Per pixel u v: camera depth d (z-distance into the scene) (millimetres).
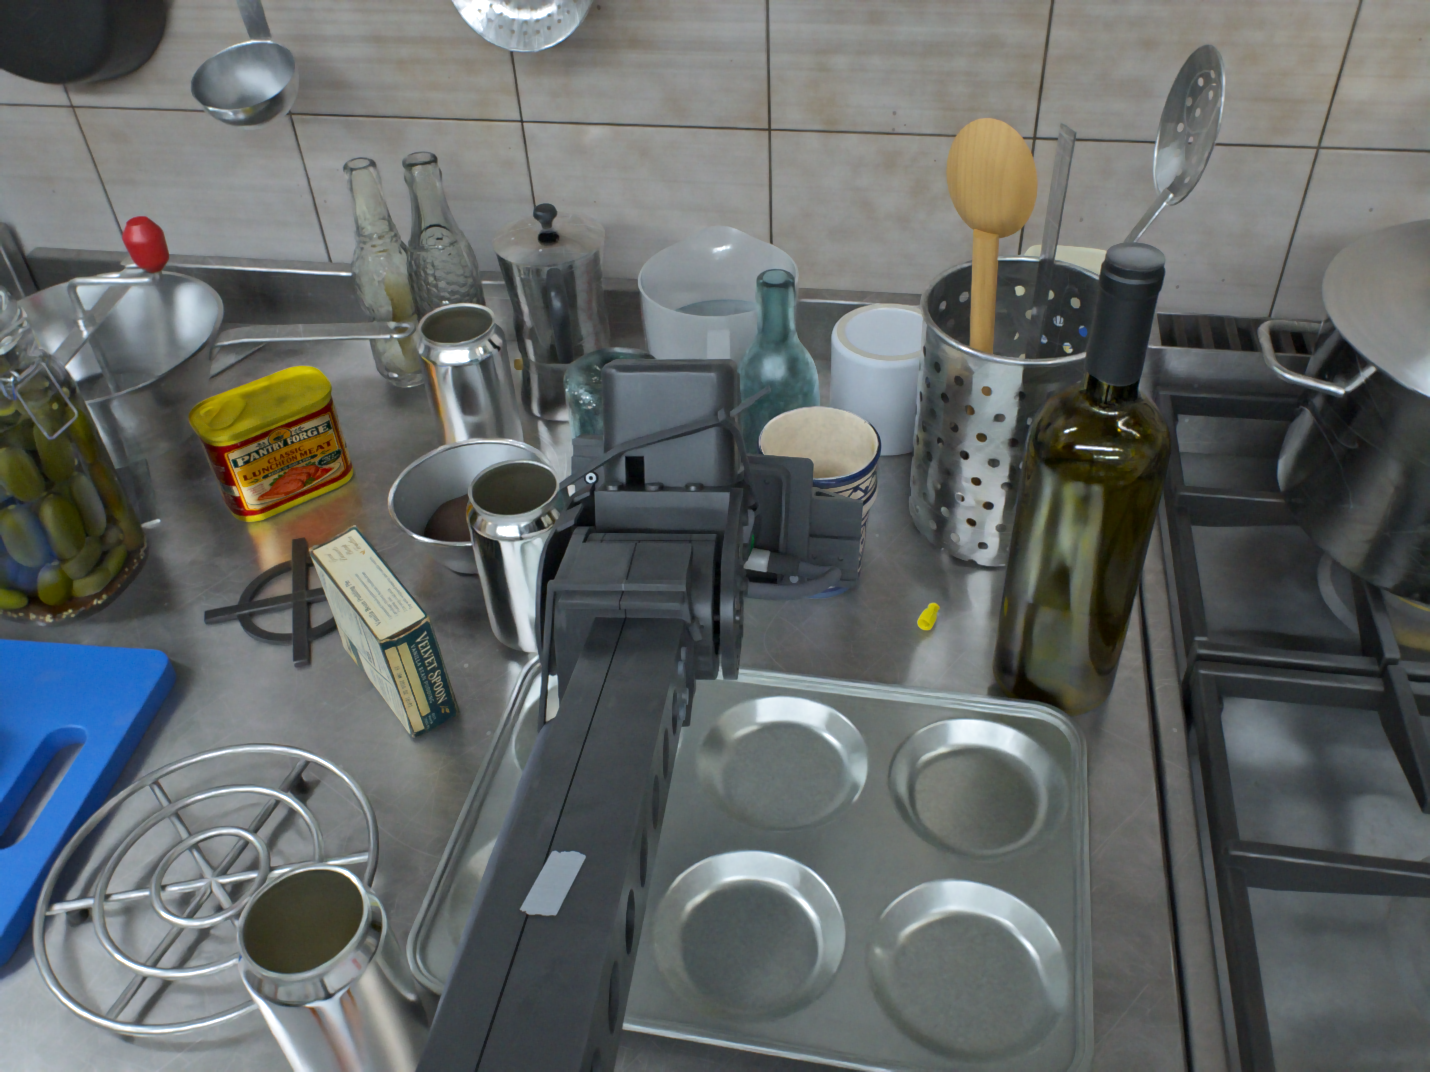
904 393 937
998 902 667
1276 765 793
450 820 735
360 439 1024
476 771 761
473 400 927
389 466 995
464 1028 252
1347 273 794
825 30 919
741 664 818
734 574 463
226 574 906
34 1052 638
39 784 769
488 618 860
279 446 923
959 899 673
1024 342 895
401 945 675
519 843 312
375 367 1103
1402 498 744
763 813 728
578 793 333
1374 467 752
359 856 703
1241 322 1006
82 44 973
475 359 908
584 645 420
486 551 771
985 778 739
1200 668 768
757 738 770
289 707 807
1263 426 1005
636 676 397
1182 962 650
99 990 663
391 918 687
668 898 675
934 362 805
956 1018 629
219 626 866
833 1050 601
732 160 999
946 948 658
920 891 671
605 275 1092
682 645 432
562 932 279
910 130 957
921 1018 630
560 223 960
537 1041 248
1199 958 649
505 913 286
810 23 917
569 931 280
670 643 420
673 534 485
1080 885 662
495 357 919
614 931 282
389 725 792
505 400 947
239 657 843
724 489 517
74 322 985
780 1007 636
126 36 979
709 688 783
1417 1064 647
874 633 834
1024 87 920
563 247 937
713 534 485
